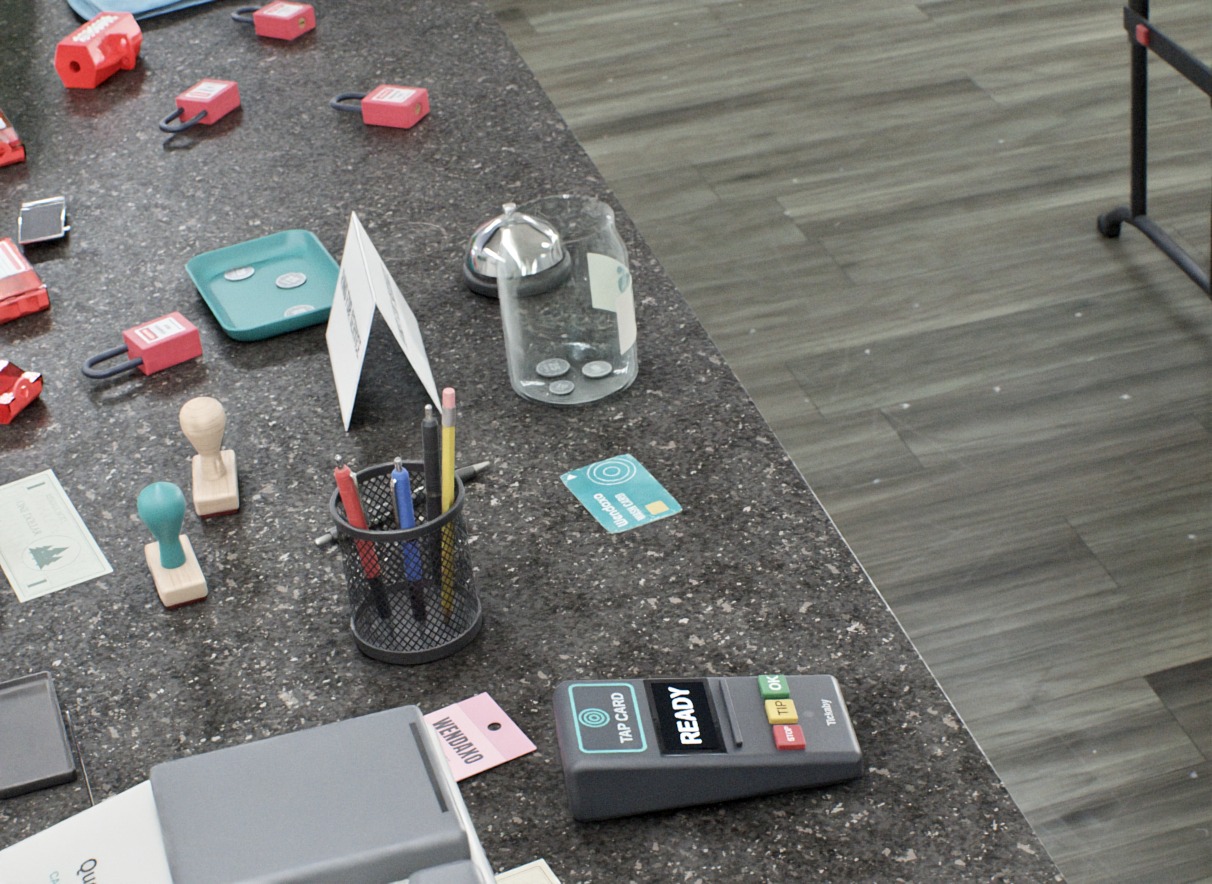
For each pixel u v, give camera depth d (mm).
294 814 1041
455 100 2245
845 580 1534
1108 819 2686
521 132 2168
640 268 1921
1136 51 3589
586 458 1689
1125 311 3658
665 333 1828
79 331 1928
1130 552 3122
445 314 1888
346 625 1546
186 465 1734
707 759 1340
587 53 4721
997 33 4627
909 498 3282
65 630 1571
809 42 4666
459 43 2365
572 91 4568
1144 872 2605
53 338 1923
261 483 1703
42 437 1789
